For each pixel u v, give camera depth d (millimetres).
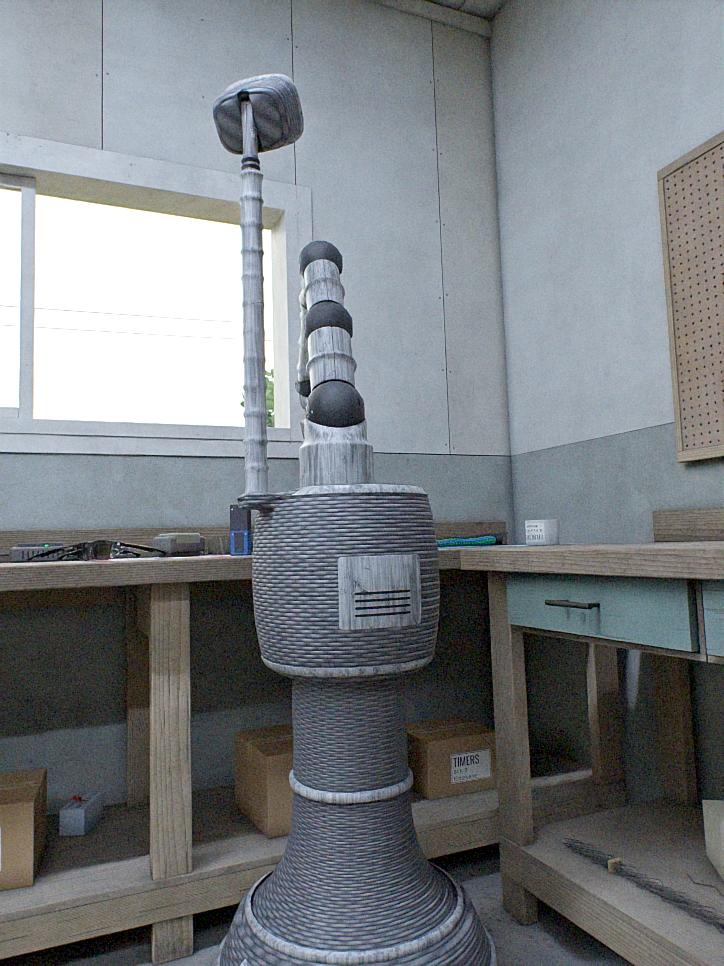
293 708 1430
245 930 1334
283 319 2470
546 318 2566
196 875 1605
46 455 2097
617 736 2120
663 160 2085
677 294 2000
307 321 1599
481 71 2878
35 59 2190
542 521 2173
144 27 2337
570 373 2446
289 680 2324
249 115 1448
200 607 2233
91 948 1633
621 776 2112
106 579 1529
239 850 1715
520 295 2707
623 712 2212
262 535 1390
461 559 1807
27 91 2172
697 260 1940
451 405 2671
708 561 1136
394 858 1326
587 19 2383
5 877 1548
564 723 2461
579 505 2400
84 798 1921
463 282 2746
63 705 2052
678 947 1261
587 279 2373
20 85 2165
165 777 1603
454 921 1312
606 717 2110
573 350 2433
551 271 2542
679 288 1994
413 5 2758
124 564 1547
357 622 1277
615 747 2113
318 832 1331
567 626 1485
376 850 1315
